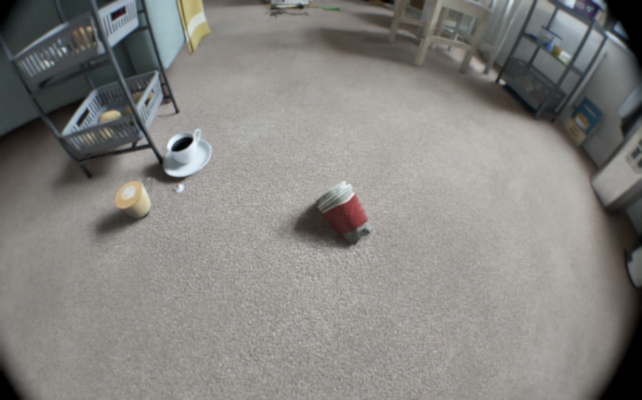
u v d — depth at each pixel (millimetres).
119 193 458
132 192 462
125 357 322
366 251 500
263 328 397
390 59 1136
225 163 624
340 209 487
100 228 478
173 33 654
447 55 1354
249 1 2062
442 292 447
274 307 422
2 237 394
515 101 1084
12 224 430
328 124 742
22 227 434
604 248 502
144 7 433
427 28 939
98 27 274
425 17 1342
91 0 227
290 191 581
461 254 500
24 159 609
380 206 570
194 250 476
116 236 472
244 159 635
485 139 784
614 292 388
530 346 352
